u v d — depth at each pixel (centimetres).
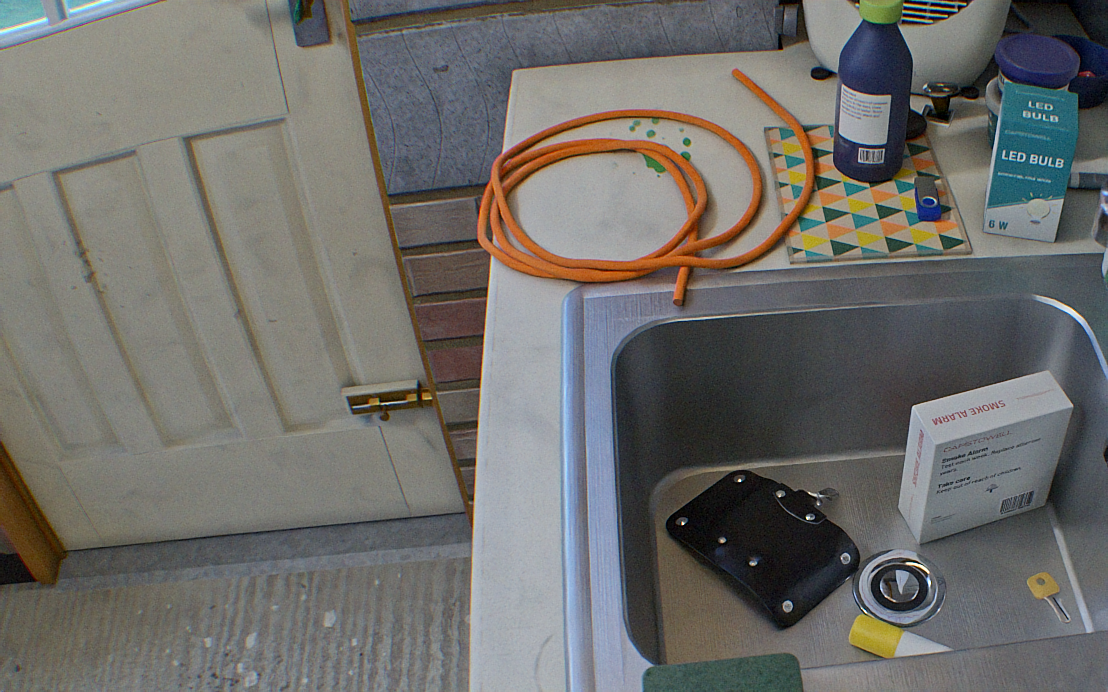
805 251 94.1
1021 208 95.5
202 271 137.5
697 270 92.2
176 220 130.1
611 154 101.6
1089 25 122.5
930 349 95.4
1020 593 94.5
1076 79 108.8
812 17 107.3
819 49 109.4
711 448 98.8
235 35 112.9
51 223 123.1
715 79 110.8
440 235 124.7
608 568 73.3
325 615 172.0
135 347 144.5
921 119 106.5
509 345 85.5
